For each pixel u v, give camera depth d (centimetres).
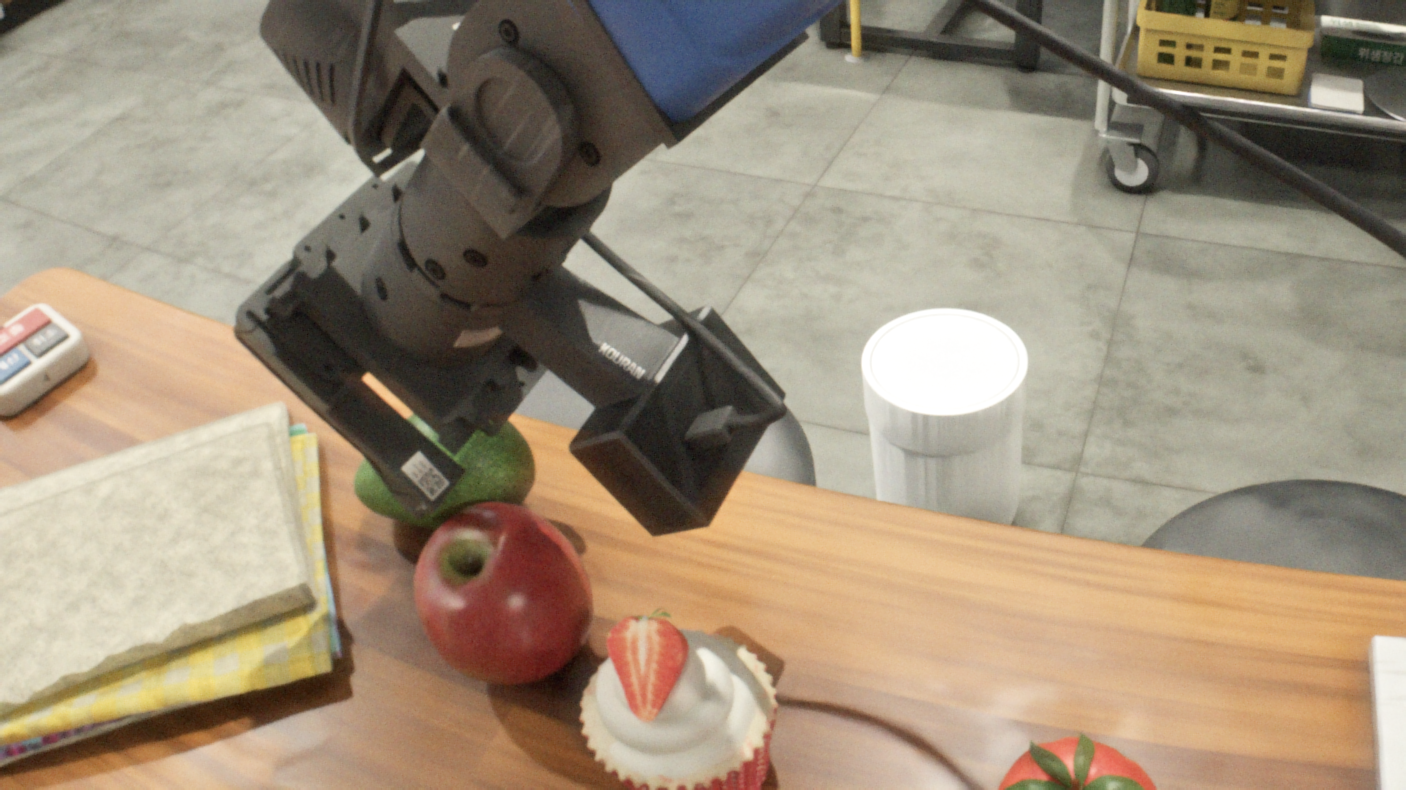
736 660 35.9
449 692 37.1
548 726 36.6
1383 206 213.4
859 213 200.6
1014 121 234.5
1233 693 41.1
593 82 25.7
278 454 44.6
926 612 43.8
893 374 122.3
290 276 33.9
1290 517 85.1
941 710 39.7
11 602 33.0
